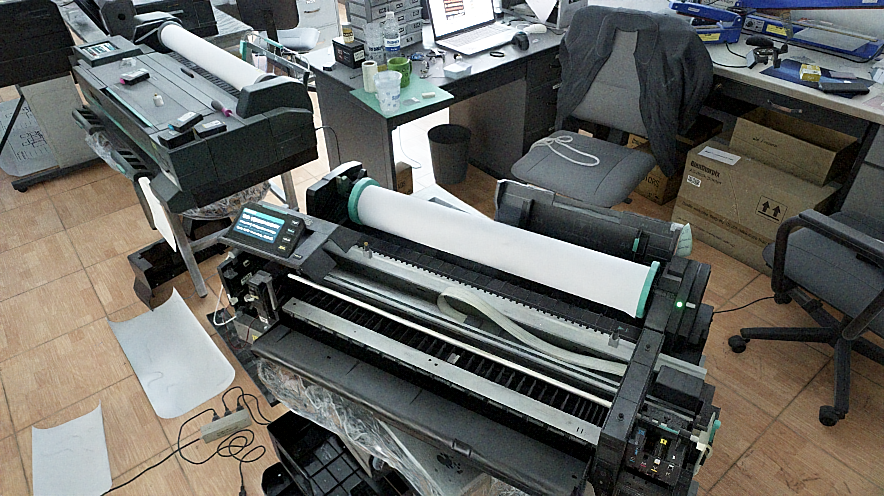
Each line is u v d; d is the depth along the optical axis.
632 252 1.106
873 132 2.034
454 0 2.671
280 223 1.171
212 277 2.588
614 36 2.357
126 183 3.258
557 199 1.179
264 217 1.184
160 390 2.089
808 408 1.942
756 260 2.471
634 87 2.388
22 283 2.603
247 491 1.781
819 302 1.854
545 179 2.321
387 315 1.072
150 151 1.879
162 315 2.405
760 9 2.612
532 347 1.024
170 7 2.710
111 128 2.234
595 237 1.152
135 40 2.473
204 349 2.231
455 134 3.144
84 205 3.094
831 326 2.046
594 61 2.435
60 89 3.099
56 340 2.316
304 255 1.144
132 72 2.229
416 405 1.022
